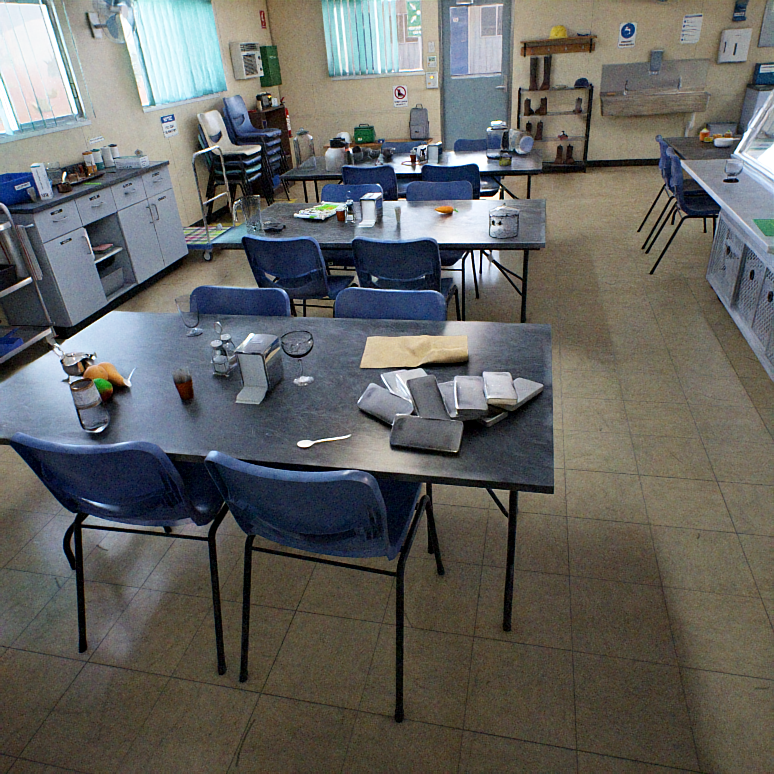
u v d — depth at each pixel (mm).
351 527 1470
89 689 1830
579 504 2388
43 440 1545
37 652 1958
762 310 3173
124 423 1743
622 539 2211
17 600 2155
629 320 3819
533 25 7305
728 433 2724
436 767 1567
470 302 4250
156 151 5740
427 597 2043
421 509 1783
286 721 1701
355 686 1779
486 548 2219
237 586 2142
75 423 1762
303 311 4085
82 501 1735
